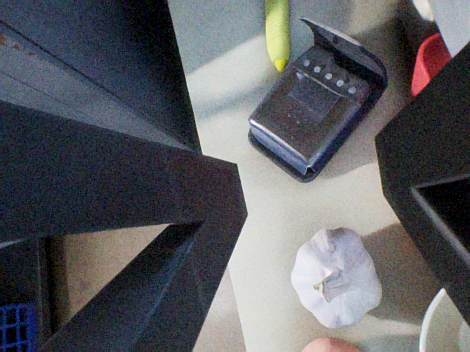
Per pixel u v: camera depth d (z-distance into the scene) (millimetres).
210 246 55
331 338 253
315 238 258
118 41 418
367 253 252
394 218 275
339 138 280
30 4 302
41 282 1335
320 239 253
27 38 287
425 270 263
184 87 574
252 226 309
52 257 1485
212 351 1209
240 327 1194
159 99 470
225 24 357
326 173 298
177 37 372
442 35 211
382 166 63
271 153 306
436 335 225
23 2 295
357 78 275
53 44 311
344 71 279
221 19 359
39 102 343
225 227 61
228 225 63
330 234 253
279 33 314
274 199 307
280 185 308
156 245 52
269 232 303
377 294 241
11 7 282
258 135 301
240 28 351
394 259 270
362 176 288
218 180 61
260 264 300
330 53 285
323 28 243
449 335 239
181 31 372
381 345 263
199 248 52
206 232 55
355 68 293
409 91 290
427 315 196
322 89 279
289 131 280
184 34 370
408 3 252
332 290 217
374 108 296
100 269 1405
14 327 1293
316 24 244
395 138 52
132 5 488
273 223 303
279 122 284
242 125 330
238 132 330
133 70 429
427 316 196
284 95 288
